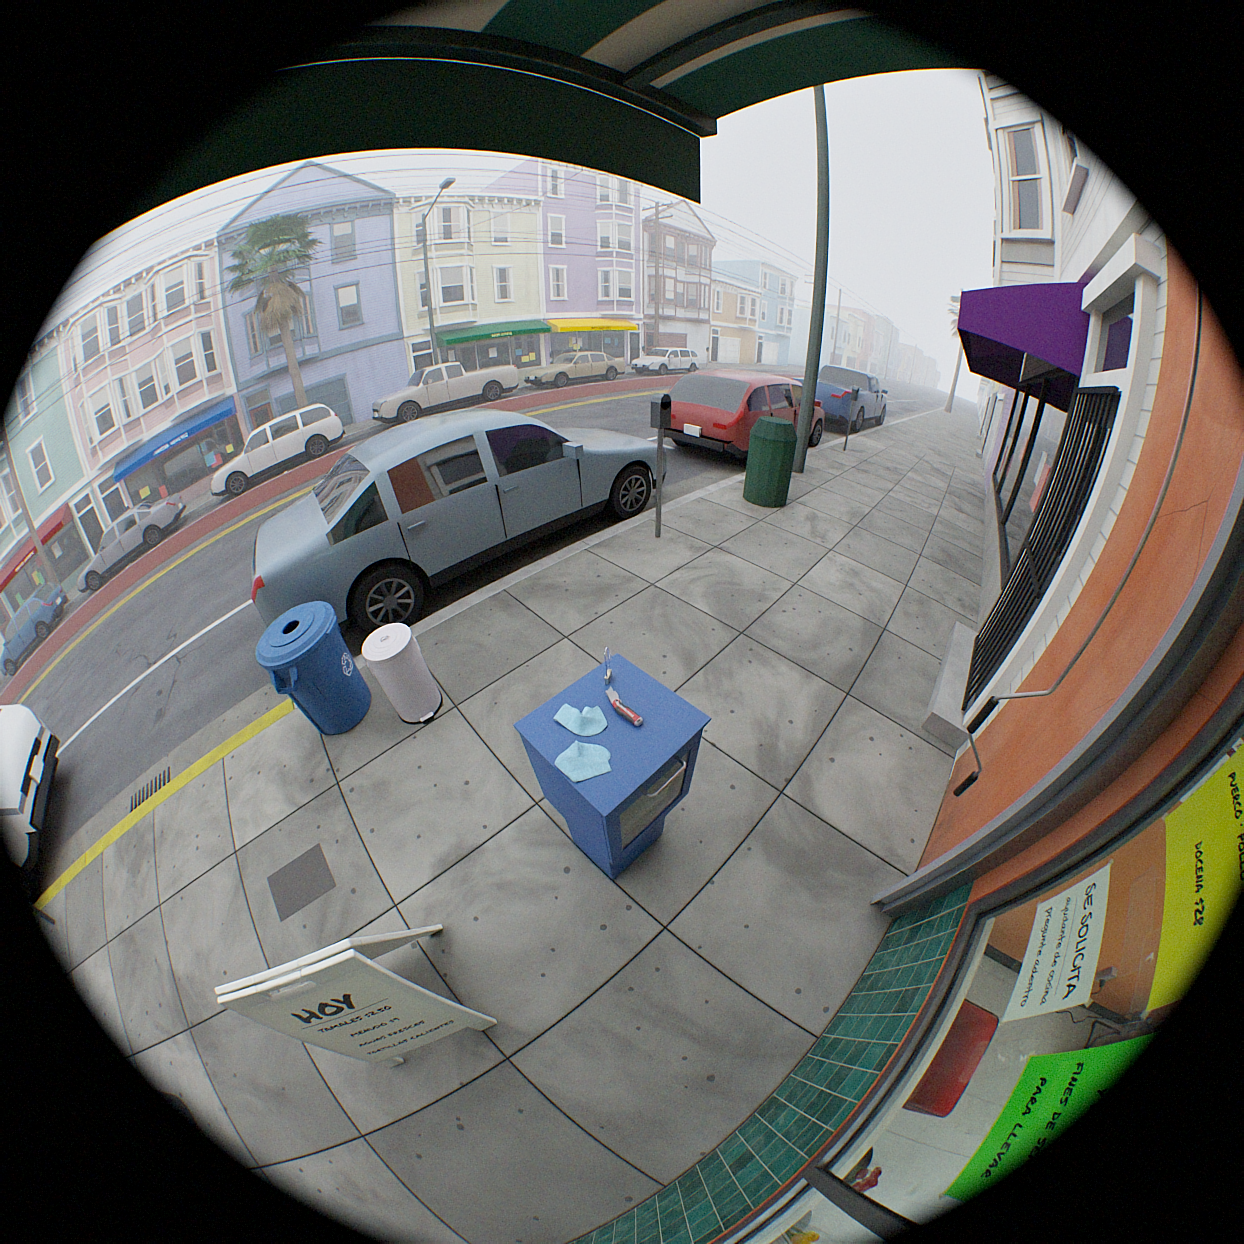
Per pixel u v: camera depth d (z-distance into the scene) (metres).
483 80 0.173
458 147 0.255
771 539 4.012
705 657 2.715
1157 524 0.504
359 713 2.224
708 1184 0.413
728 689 2.495
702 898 1.540
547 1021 1.102
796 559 3.713
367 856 1.590
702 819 1.847
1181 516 0.367
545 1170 0.531
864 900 1.435
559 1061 0.964
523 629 2.947
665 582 3.394
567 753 1.029
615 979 1.263
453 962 1.260
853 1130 0.369
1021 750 1.136
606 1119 0.759
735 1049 0.992
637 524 4.239
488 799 1.917
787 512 4.564
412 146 0.216
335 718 2.054
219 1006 0.662
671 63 0.191
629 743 1.068
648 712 1.148
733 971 1.268
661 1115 0.774
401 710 2.183
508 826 1.809
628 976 1.274
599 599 3.218
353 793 1.857
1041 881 0.589
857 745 2.122
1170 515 0.426
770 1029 1.043
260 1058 0.557
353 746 2.100
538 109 0.260
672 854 1.712
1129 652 0.589
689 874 1.632
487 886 1.561
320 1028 0.584
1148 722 0.380
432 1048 0.925
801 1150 0.392
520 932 1.407
